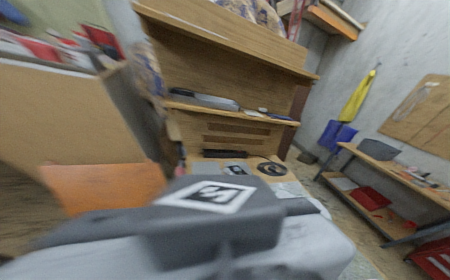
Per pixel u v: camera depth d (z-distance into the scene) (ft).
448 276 3.636
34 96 2.236
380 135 5.845
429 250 3.930
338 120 7.468
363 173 6.767
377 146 4.807
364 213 5.314
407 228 5.088
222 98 1.901
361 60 5.986
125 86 3.863
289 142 6.845
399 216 5.679
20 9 5.681
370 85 5.850
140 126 4.124
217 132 2.306
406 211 5.506
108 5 6.880
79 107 2.527
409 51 4.662
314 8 4.823
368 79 5.567
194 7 1.285
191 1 1.255
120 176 3.477
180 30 1.162
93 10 6.231
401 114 5.091
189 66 1.578
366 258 1.587
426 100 4.483
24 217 3.077
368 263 1.536
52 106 2.390
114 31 7.408
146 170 3.716
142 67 2.636
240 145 2.672
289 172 2.737
